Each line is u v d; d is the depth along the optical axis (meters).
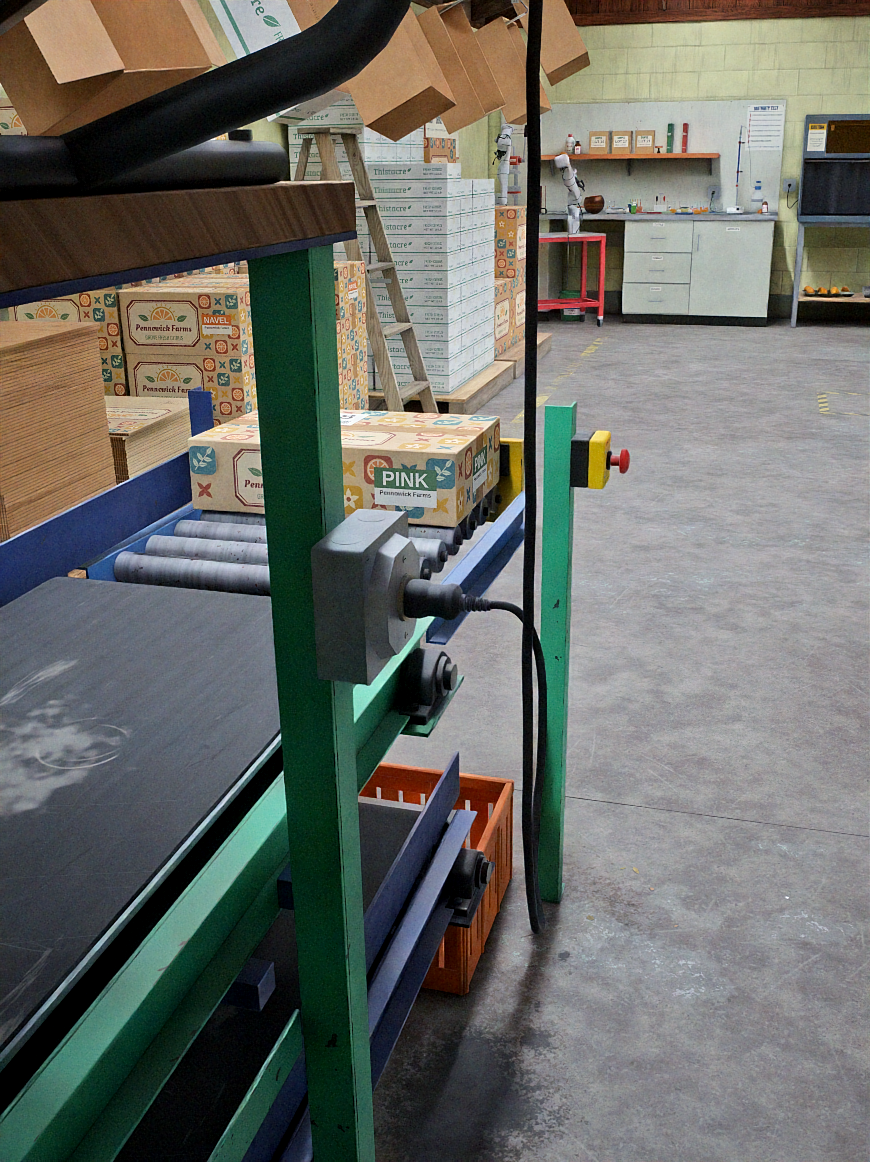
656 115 9.528
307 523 0.799
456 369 6.206
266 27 2.979
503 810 2.052
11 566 1.394
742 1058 1.743
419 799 2.198
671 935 2.029
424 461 1.652
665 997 1.877
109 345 3.767
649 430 5.810
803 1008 1.844
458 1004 1.871
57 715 1.093
